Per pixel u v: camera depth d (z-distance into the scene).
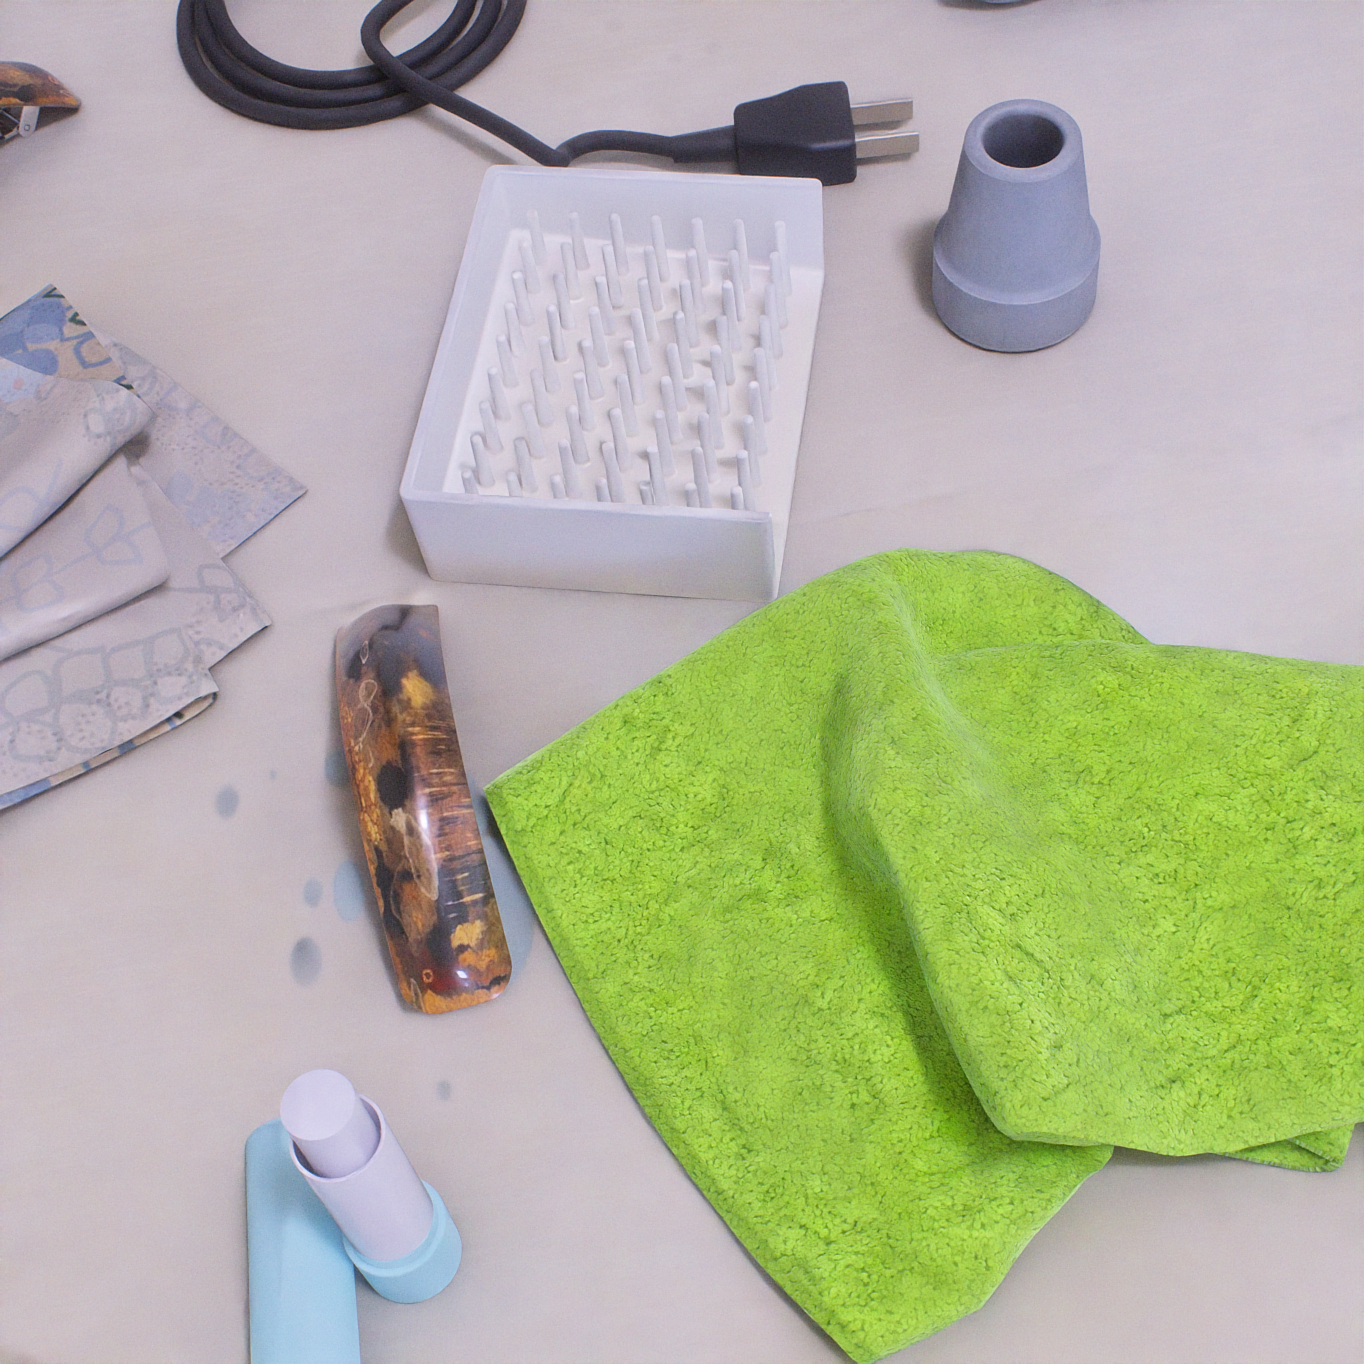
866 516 0.482
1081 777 0.421
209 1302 0.391
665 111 0.559
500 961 0.417
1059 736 0.428
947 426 0.495
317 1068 0.415
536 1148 0.403
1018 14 0.571
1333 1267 0.383
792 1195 0.390
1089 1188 0.393
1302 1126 0.382
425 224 0.541
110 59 0.581
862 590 0.432
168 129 0.565
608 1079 0.410
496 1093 0.410
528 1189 0.399
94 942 0.433
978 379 0.502
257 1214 0.382
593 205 0.510
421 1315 0.387
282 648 0.471
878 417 0.498
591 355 0.482
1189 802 0.414
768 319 0.480
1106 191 0.533
